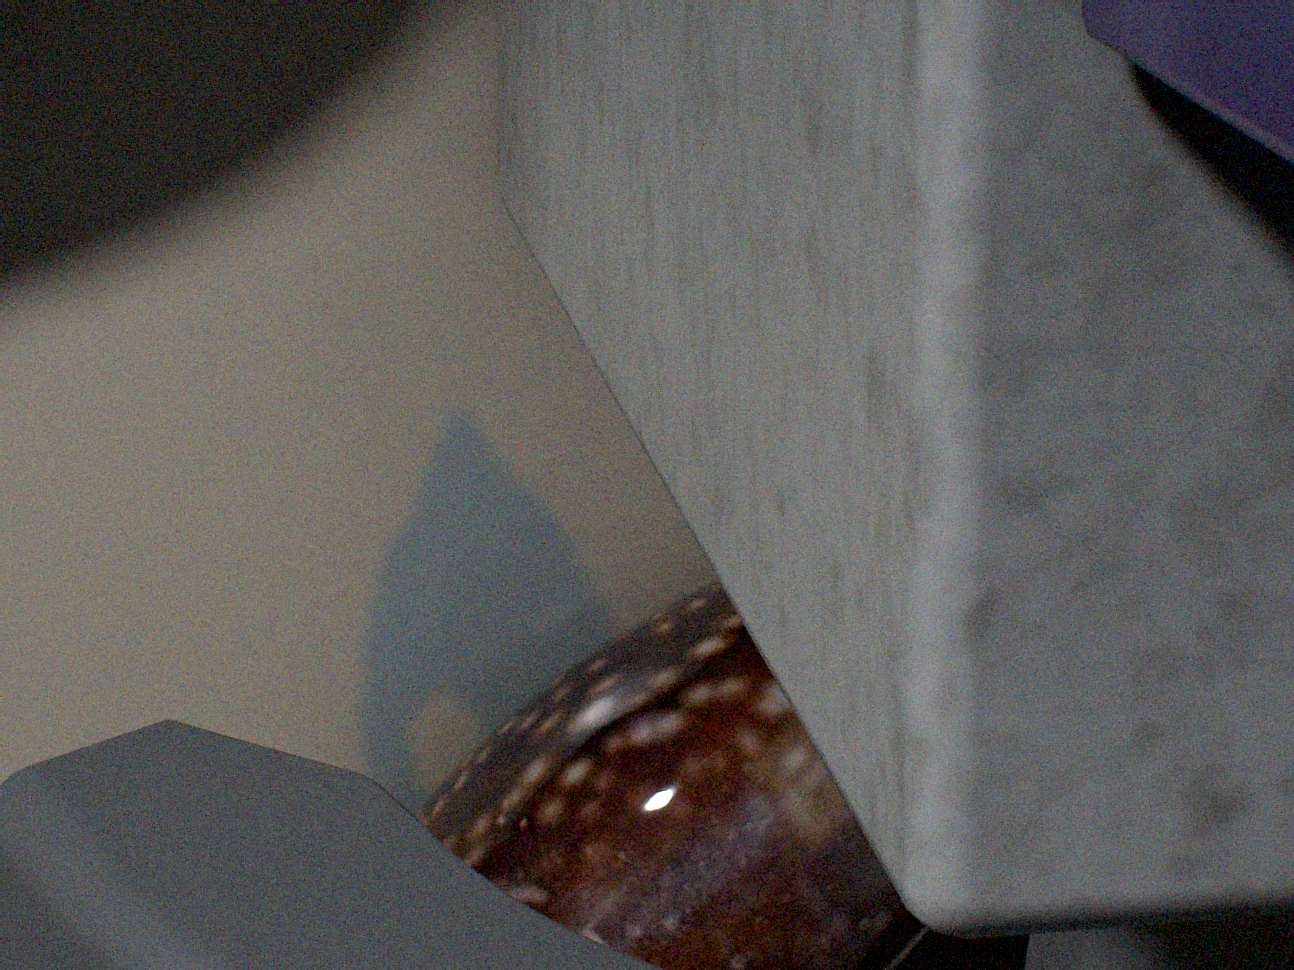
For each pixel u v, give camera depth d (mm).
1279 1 131
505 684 335
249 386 323
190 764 265
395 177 319
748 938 310
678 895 309
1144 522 167
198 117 314
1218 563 168
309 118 316
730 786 310
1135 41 148
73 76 311
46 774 265
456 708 335
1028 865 171
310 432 325
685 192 223
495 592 333
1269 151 162
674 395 231
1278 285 164
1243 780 172
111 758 267
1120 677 169
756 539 206
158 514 325
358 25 314
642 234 241
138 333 319
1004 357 163
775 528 200
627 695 317
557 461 330
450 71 317
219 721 332
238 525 326
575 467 330
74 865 247
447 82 317
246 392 323
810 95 184
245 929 232
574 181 272
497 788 319
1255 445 167
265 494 326
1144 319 164
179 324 320
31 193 314
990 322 163
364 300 322
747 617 210
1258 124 133
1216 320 164
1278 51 131
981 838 170
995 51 159
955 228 161
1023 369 164
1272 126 132
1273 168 163
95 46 311
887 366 170
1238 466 167
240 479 325
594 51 258
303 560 328
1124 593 168
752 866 309
